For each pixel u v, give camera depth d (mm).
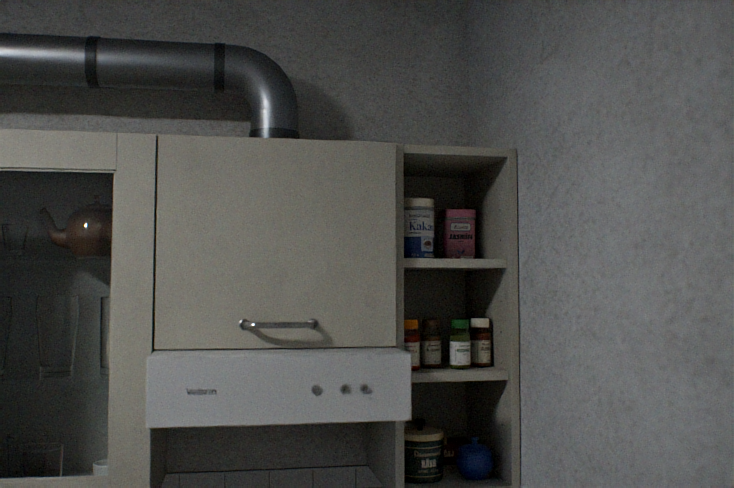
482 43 1686
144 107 1633
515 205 1462
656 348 978
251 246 1339
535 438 1364
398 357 1254
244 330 1326
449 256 1577
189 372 1187
